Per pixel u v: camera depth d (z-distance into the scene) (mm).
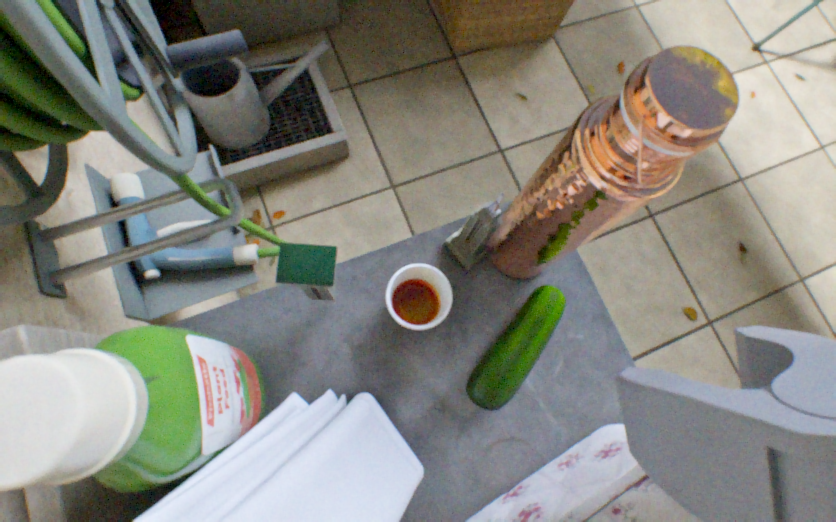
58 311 458
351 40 1517
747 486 204
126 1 360
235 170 1232
